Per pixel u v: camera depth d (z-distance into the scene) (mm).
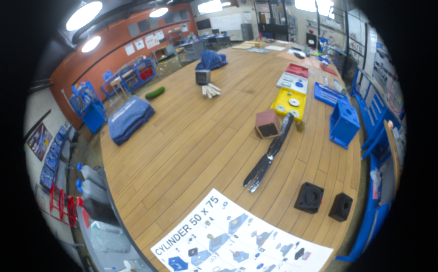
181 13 5627
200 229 235
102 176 487
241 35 6034
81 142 2701
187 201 292
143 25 4449
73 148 2724
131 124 548
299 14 2731
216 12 5397
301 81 553
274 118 315
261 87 574
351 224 338
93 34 2260
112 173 393
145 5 3092
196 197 296
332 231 120
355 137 260
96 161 1783
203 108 540
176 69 4136
